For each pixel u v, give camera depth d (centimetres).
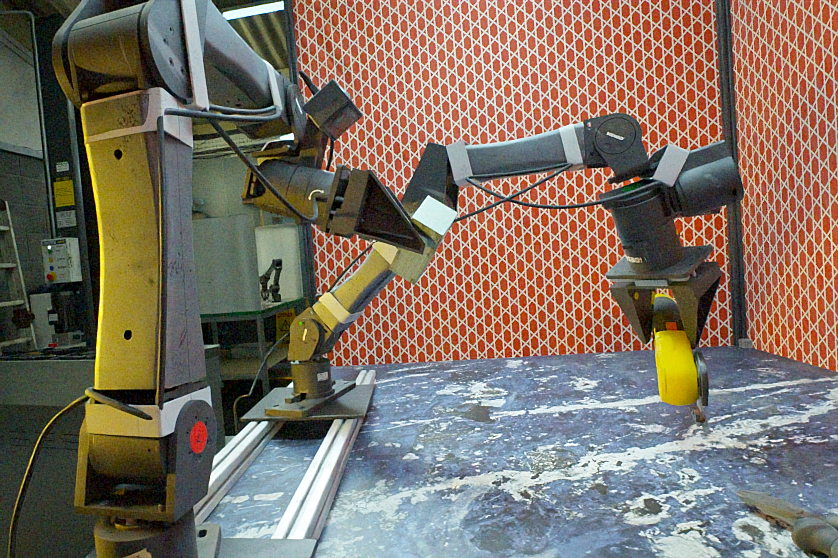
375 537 49.8
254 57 50.5
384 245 77.0
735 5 110.7
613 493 54.2
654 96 117.8
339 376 122.0
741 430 68.0
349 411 79.9
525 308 125.4
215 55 43.8
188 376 36.1
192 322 37.0
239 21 476.9
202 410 36.4
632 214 63.0
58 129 340.7
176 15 36.5
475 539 47.9
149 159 34.7
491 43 123.3
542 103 122.1
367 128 129.5
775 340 106.2
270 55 528.8
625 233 64.9
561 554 44.3
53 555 162.3
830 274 90.4
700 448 63.5
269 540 43.8
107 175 35.8
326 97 57.0
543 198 123.3
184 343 35.9
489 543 47.0
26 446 162.9
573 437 70.9
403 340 130.9
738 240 115.0
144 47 33.5
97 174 36.0
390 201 54.3
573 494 54.8
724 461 59.3
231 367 493.3
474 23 123.7
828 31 86.7
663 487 54.5
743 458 59.6
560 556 44.0
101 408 34.1
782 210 101.2
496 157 69.5
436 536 49.0
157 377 33.8
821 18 87.9
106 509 34.1
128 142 34.9
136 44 33.6
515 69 122.7
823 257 91.7
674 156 60.6
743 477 55.1
